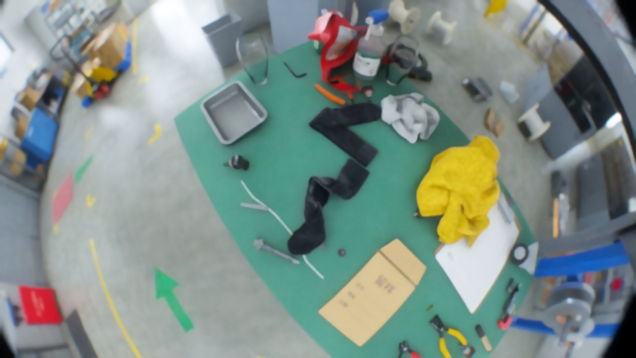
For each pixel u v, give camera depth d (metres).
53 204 1.062
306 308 0.313
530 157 1.339
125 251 1.011
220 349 0.811
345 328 0.290
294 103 0.489
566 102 0.933
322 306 0.314
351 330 0.287
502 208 0.367
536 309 0.652
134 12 3.066
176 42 2.014
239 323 0.899
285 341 0.864
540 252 0.282
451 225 0.307
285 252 0.355
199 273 1.009
